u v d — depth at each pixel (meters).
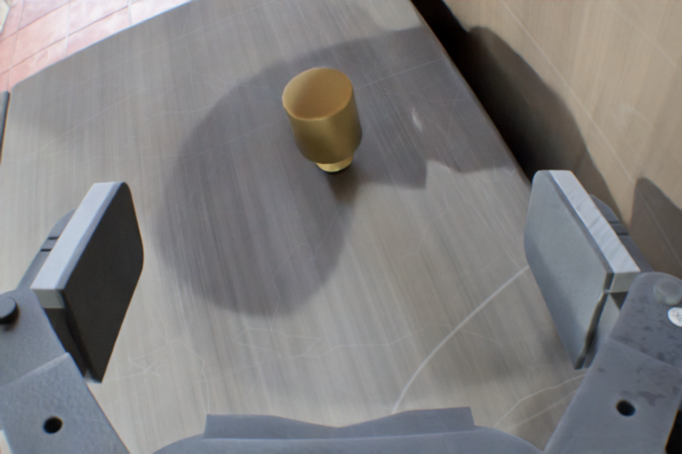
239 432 0.060
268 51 0.197
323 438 0.060
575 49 0.128
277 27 0.203
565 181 0.106
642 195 0.122
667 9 0.087
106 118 0.194
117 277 0.104
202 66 0.199
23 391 0.054
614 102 0.120
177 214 0.167
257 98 0.186
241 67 0.195
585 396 0.055
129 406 0.138
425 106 0.173
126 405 0.139
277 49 0.197
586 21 0.117
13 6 1.918
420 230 0.152
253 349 0.142
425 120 0.170
